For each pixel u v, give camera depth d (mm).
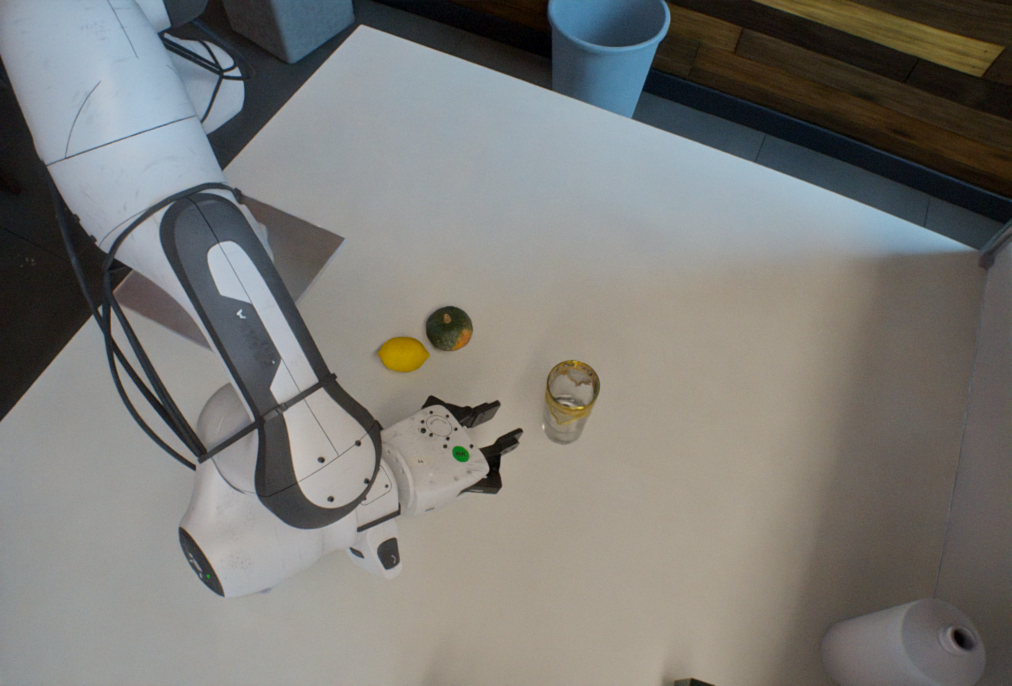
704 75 2356
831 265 1139
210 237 446
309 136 1262
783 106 2311
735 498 942
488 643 847
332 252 1123
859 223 1185
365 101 1309
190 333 1045
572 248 1147
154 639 839
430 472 678
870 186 2308
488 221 1172
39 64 412
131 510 919
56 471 942
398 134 1268
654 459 967
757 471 961
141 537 901
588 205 1193
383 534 637
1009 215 2207
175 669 823
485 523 919
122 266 501
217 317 447
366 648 842
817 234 1170
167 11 514
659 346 1057
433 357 1041
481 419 791
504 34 2587
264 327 464
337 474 488
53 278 2070
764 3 2052
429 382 1020
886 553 906
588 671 833
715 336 1068
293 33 2446
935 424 1000
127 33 432
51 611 851
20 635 837
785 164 2348
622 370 1036
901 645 668
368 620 858
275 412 465
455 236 1155
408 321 1072
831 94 2194
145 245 442
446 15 2638
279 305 474
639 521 924
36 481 934
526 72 2552
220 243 450
